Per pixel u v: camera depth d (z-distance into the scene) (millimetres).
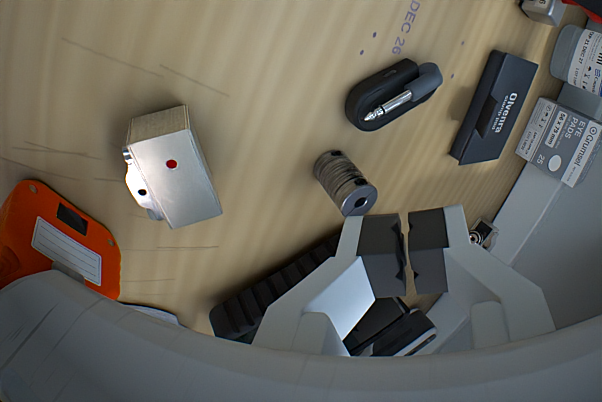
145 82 126
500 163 349
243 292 181
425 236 66
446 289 64
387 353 314
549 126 333
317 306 52
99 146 119
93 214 122
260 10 148
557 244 353
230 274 184
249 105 159
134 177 110
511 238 377
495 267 51
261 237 189
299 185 193
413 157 247
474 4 231
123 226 133
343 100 191
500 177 365
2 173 87
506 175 375
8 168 89
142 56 123
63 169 109
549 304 321
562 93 386
